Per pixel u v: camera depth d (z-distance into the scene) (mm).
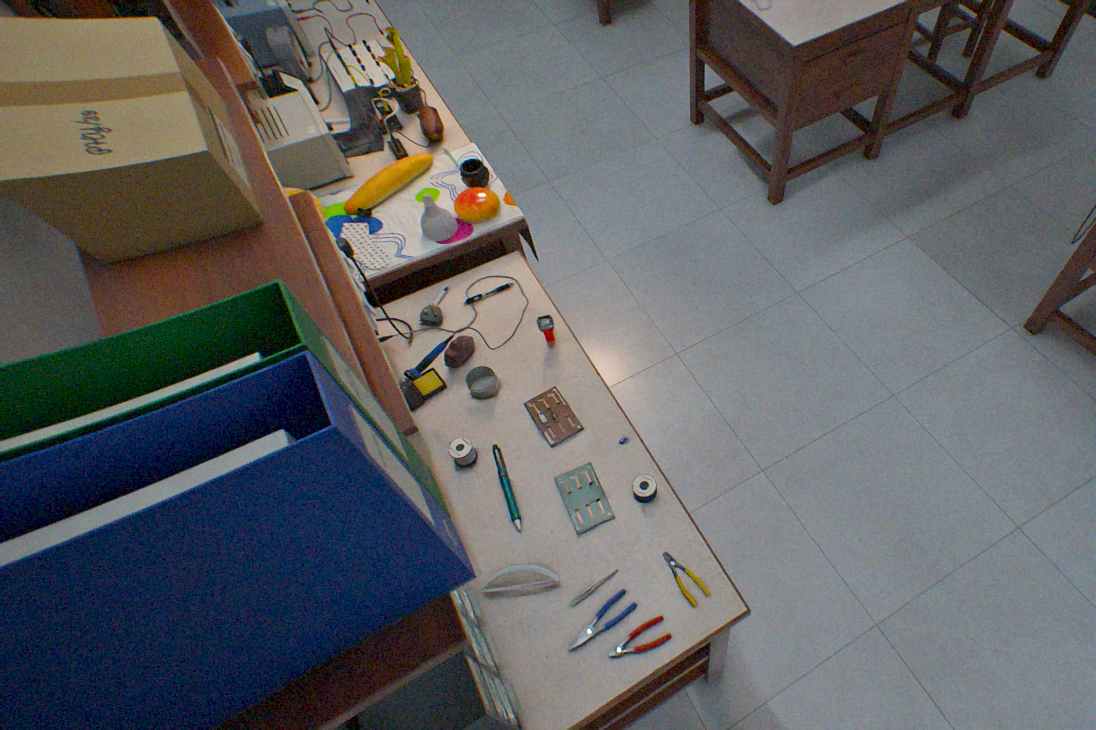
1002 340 2718
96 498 492
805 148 3403
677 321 2807
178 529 449
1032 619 2128
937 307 2819
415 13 4144
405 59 2151
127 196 948
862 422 2521
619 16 4103
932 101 3582
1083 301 2819
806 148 3402
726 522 2313
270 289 526
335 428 454
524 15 4124
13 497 465
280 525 498
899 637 2101
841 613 2142
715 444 2480
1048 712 1992
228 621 552
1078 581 2191
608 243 3066
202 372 550
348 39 2479
